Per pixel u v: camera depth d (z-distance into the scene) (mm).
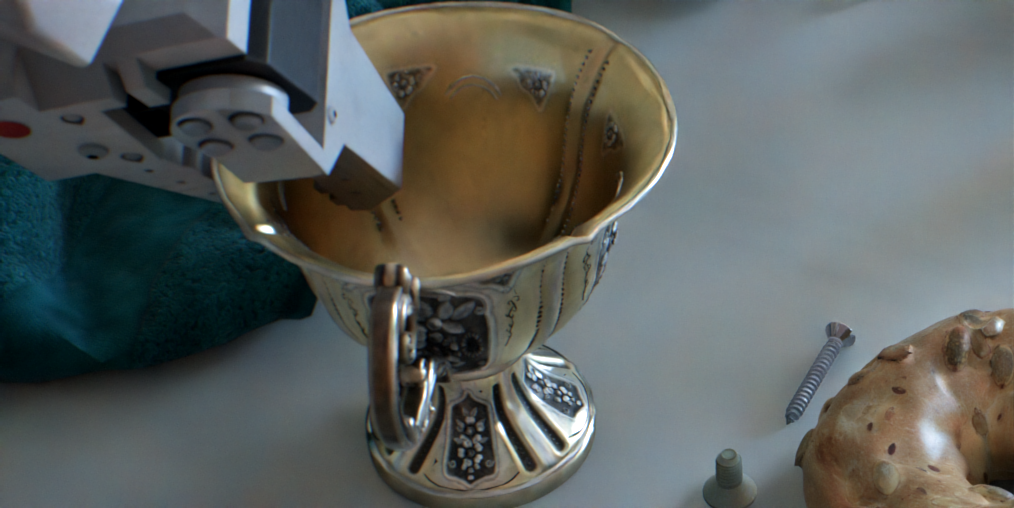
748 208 553
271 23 366
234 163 387
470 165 477
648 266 535
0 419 488
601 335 516
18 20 319
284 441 487
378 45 458
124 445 484
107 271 507
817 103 586
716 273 534
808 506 459
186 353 497
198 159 420
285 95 375
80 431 486
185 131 368
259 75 368
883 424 457
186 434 487
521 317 430
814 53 602
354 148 412
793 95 588
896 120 582
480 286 414
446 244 478
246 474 479
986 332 476
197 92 364
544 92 463
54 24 324
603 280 531
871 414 461
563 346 513
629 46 453
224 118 367
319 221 456
